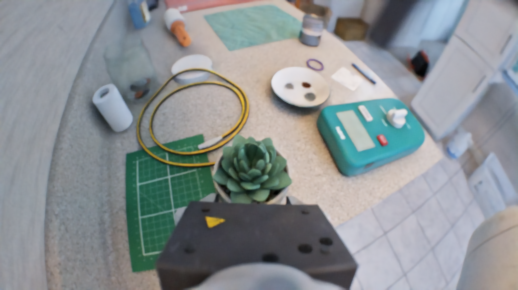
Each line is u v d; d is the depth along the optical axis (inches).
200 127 13.14
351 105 12.64
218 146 12.10
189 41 17.08
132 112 13.84
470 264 3.13
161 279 3.36
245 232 4.65
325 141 12.59
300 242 4.31
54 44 7.98
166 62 17.18
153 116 13.46
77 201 7.46
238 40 19.10
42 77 6.95
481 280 2.36
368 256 39.91
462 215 43.24
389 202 46.96
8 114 4.46
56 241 5.21
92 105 11.24
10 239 3.40
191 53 17.90
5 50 4.00
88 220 7.86
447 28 107.96
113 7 18.09
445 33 112.55
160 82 15.62
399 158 12.20
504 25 21.01
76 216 7.02
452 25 105.87
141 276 8.19
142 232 9.31
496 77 29.69
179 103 14.30
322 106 14.43
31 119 5.98
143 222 9.59
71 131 8.31
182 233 4.39
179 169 11.35
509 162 39.29
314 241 4.33
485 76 31.53
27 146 5.52
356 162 10.40
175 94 14.81
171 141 12.51
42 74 6.95
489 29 25.92
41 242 4.93
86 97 10.53
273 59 17.41
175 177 11.08
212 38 19.45
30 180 5.35
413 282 35.22
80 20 11.29
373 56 84.74
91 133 10.51
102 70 13.65
